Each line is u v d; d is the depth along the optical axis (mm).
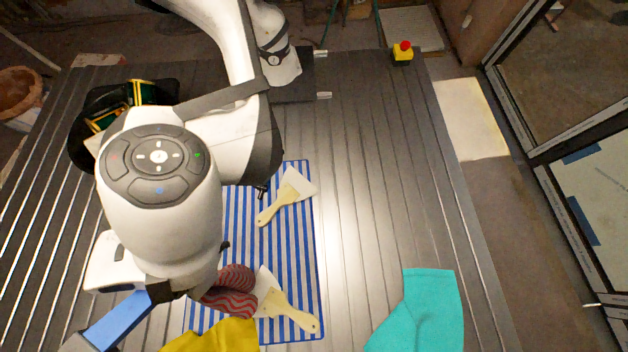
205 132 241
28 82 1210
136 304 250
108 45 2267
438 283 637
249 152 260
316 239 694
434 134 840
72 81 964
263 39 733
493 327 598
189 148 174
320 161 795
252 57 271
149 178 154
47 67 2168
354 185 758
